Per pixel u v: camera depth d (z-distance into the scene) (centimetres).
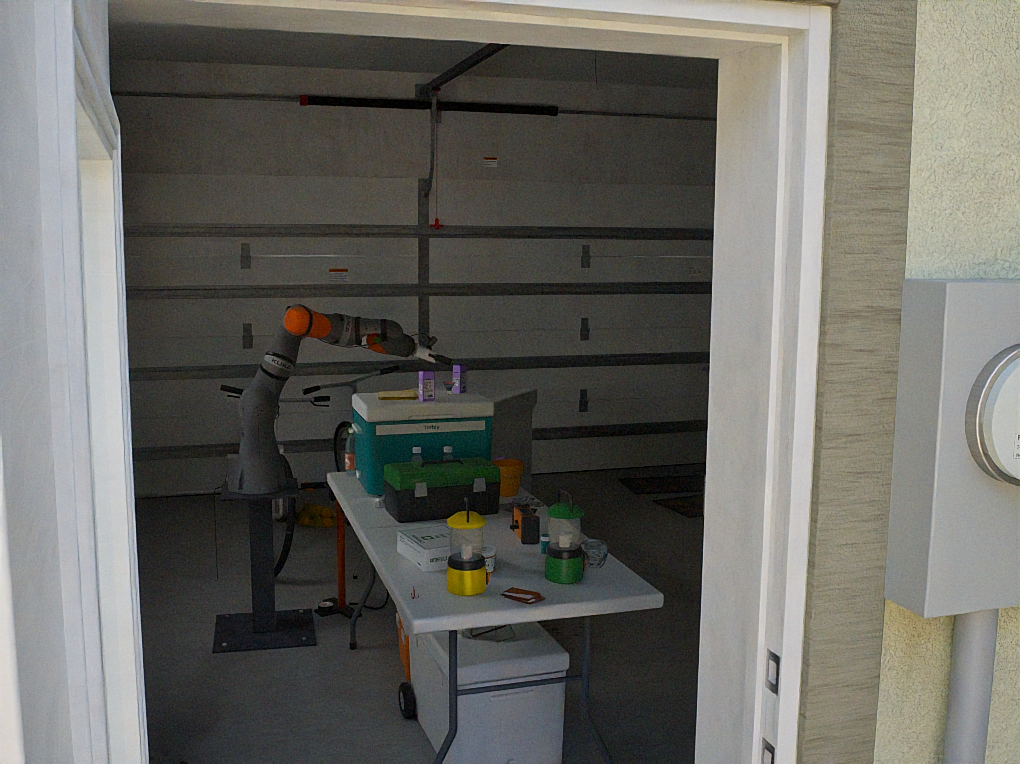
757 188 147.9
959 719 148.3
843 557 143.8
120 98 655.7
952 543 138.1
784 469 143.5
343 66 684.6
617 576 312.8
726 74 155.2
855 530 143.8
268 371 440.0
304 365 708.2
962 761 148.5
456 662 301.6
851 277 138.2
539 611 286.4
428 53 635.1
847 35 133.3
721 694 163.0
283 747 354.0
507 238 739.8
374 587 519.8
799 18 133.1
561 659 333.8
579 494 713.6
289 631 456.7
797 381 140.1
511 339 751.1
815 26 134.0
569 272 757.7
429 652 350.0
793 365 140.5
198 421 692.1
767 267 144.0
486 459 415.9
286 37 584.1
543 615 287.0
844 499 142.6
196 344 685.2
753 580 150.4
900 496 142.8
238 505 675.6
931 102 140.9
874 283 139.4
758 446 148.0
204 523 632.0
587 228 757.1
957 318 133.5
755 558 149.7
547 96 740.8
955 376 134.6
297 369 701.9
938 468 135.7
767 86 144.2
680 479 755.4
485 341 745.4
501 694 328.1
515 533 357.9
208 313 684.9
